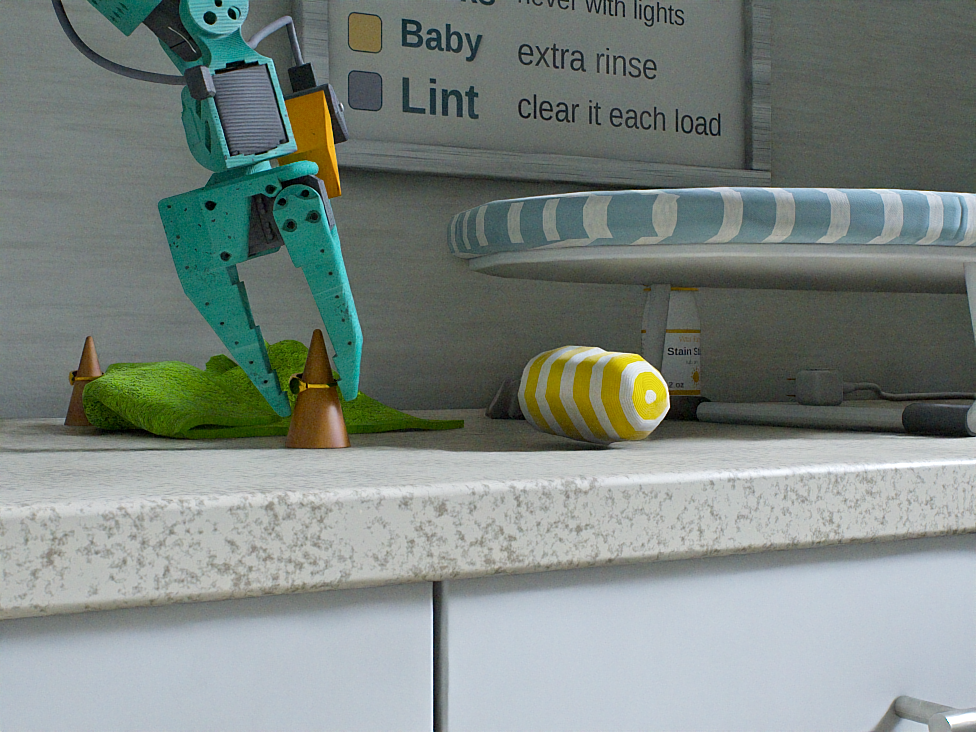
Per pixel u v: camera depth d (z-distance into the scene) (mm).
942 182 1398
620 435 632
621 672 507
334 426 644
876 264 736
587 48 1183
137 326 1011
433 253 1125
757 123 1258
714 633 528
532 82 1157
